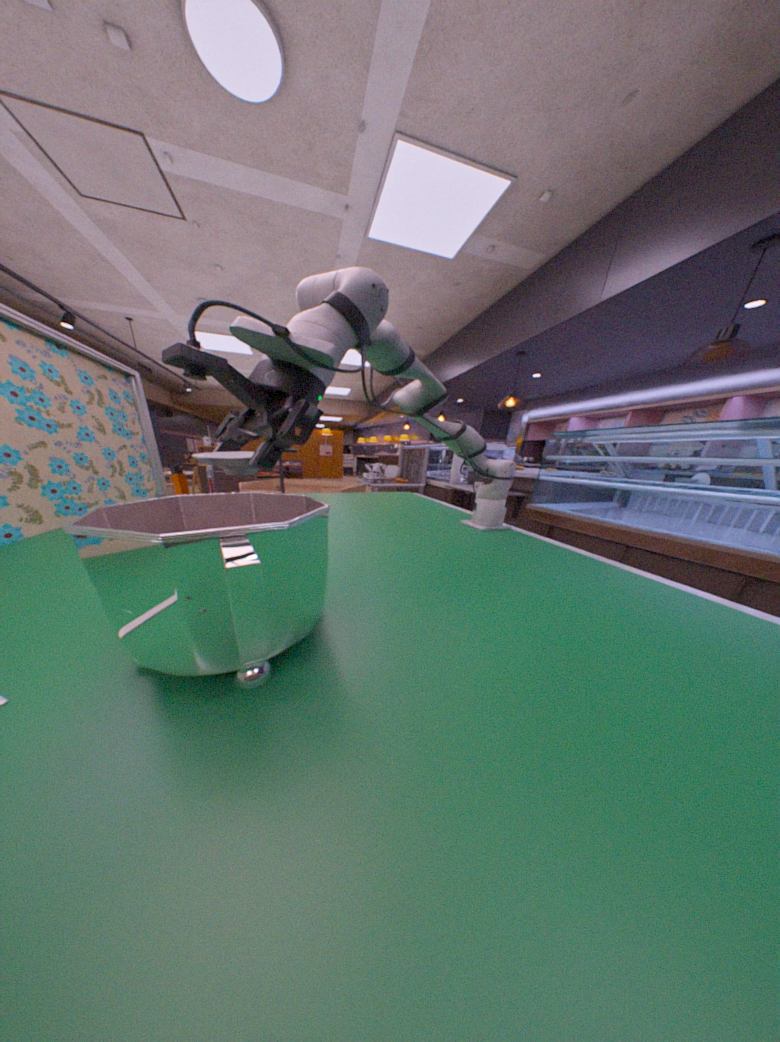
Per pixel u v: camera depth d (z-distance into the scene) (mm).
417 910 141
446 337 3225
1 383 647
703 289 1473
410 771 203
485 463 853
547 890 149
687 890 151
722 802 190
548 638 359
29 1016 112
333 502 1302
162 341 3591
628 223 1453
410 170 1335
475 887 149
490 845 166
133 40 942
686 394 2606
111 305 2712
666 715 254
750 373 2228
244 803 182
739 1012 117
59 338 778
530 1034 112
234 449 311
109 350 3604
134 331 3306
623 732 237
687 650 343
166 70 1014
